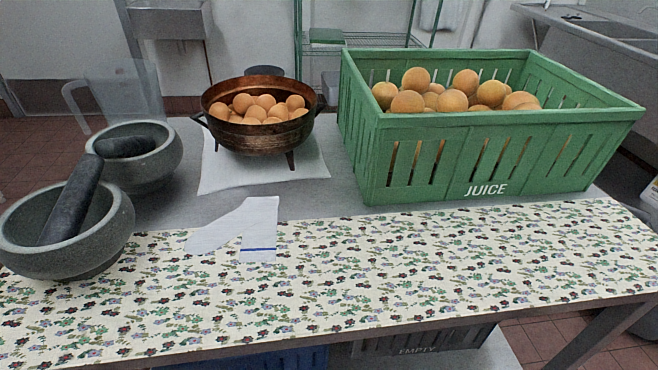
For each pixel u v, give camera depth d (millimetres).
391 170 682
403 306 536
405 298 547
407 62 908
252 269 575
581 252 646
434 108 850
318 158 846
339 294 546
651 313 1303
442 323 538
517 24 2696
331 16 2439
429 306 538
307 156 851
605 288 584
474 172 726
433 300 547
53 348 458
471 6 2547
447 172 690
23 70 2349
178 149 691
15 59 2298
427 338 1026
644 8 1932
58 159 2159
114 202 528
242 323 500
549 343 1375
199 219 662
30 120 2513
